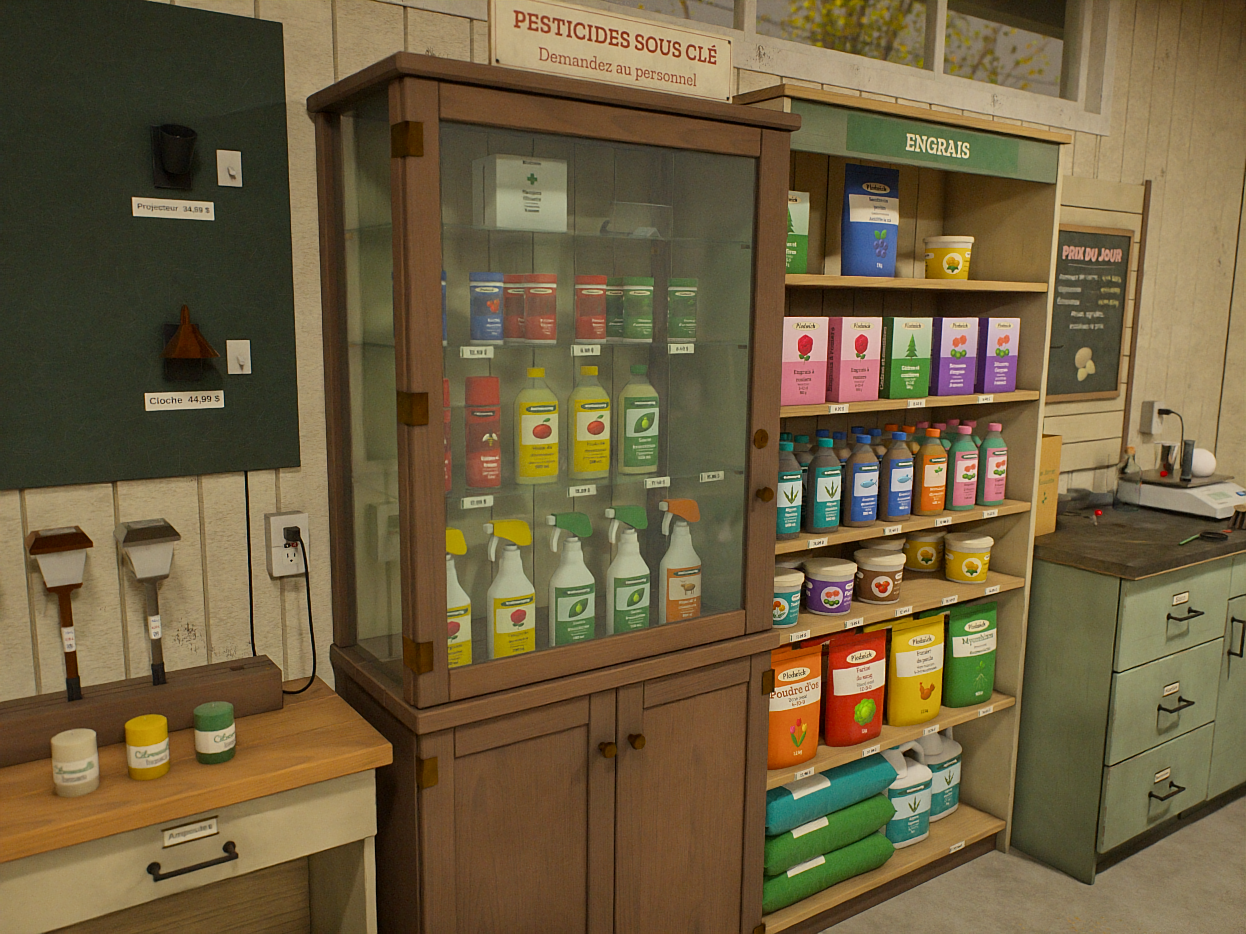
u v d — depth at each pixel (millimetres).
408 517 1665
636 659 1950
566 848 1921
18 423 1671
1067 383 3330
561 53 1683
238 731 1755
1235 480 3974
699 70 1845
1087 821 2745
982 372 2595
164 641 1866
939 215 2888
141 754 1565
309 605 1865
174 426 1807
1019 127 2470
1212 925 2582
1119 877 2796
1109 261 3369
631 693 1949
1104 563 2624
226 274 1821
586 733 1910
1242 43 3715
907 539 2847
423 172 1571
